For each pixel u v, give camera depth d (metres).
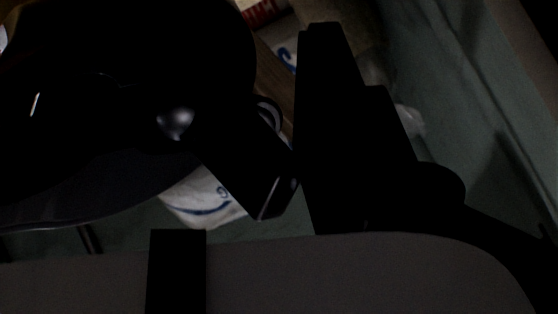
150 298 0.107
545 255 0.143
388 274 0.114
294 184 0.186
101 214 0.200
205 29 0.183
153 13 0.170
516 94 1.681
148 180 0.203
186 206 2.574
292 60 2.376
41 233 3.266
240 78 0.199
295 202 3.193
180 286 0.109
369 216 0.151
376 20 2.106
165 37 0.177
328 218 0.167
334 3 2.067
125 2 0.167
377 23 2.104
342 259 0.116
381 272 0.114
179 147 0.206
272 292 0.111
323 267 0.115
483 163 2.333
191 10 0.177
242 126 0.186
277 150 0.184
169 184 0.208
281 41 2.376
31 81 0.154
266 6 2.410
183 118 0.193
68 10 0.164
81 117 0.205
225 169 0.189
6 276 0.111
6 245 3.272
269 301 0.110
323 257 0.116
